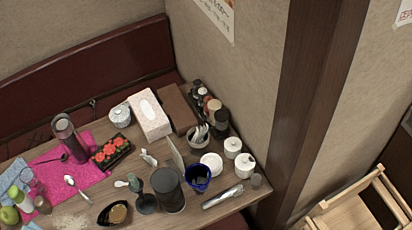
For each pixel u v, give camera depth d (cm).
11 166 135.3
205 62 154.3
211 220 123.7
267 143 122.3
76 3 154.6
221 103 141.7
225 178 134.4
